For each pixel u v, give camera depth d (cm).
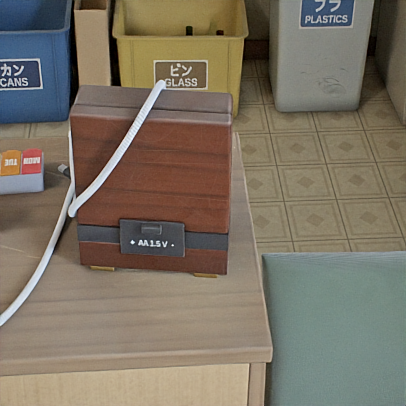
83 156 85.4
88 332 85.6
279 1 246.6
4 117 255.3
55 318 87.1
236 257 94.5
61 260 93.8
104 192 87.3
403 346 122.2
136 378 85.5
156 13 273.1
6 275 91.9
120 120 83.1
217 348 84.2
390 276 120.8
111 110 83.8
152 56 248.6
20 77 248.9
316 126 258.0
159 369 85.1
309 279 120.0
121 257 91.1
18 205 101.1
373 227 221.8
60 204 101.3
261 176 238.2
